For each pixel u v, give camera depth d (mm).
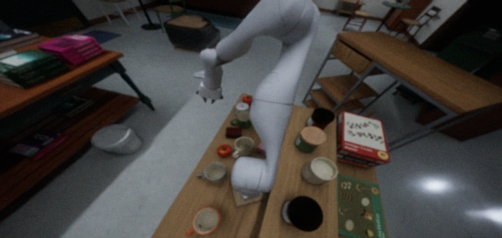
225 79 2249
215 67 537
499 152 1801
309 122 620
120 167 1315
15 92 837
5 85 863
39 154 1112
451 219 1278
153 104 1812
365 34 1319
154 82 2068
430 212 1299
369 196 615
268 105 309
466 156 1720
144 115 1696
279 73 318
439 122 834
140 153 1411
